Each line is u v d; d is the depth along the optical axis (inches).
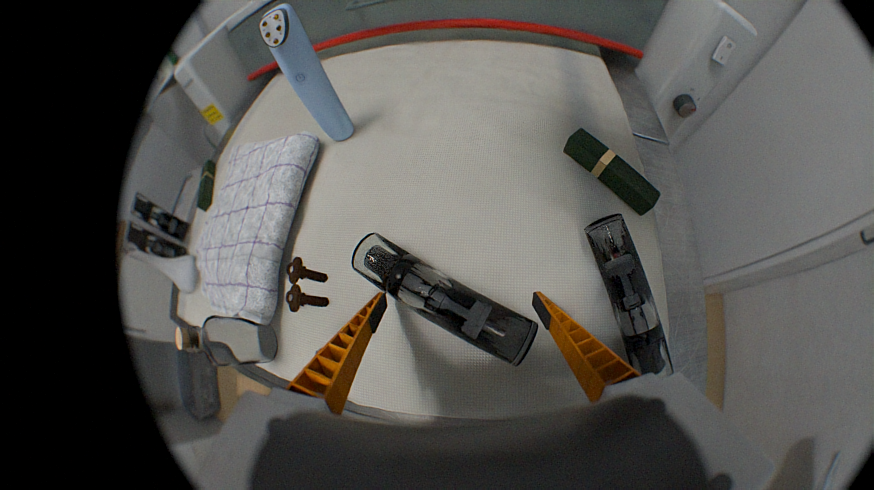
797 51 7.65
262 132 7.47
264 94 8.40
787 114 12.91
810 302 21.35
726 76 19.13
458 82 9.51
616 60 12.50
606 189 8.55
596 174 8.39
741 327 38.07
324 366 2.94
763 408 25.52
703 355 7.16
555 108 9.57
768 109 15.46
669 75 9.27
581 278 7.38
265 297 4.86
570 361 4.38
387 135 8.03
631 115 10.42
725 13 4.40
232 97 6.56
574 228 7.88
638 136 10.15
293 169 5.94
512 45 11.23
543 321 5.72
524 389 6.17
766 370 28.30
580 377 3.94
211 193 5.68
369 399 5.35
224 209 4.94
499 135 8.61
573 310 7.02
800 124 11.53
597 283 7.39
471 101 9.05
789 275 27.11
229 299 4.42
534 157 8.48
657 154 9.77
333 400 2.38
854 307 11.30
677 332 7.31
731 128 22.45
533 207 7.90
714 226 27.86
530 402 6.09
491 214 7.58
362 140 7.92
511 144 8.54
